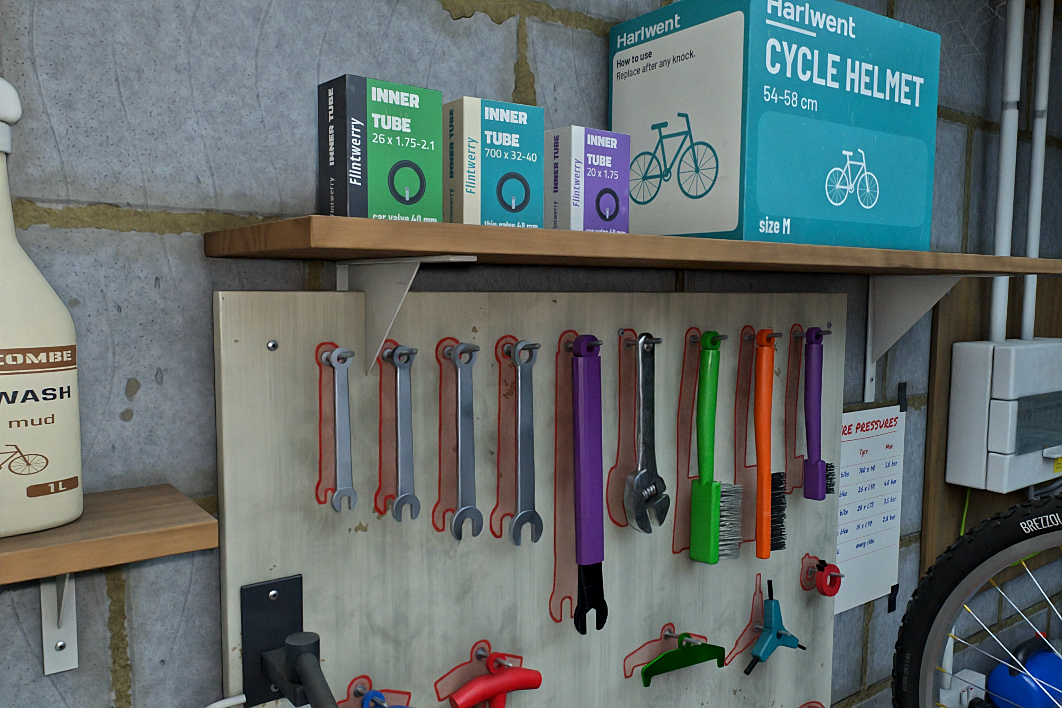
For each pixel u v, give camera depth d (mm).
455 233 539
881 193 850
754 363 1011
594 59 878
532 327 806
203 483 671
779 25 744
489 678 767
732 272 1035
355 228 497
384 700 706
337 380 659
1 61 569
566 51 855
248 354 645
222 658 691
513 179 670
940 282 1137
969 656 1499
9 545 494
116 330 624
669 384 926
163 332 644
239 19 660
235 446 644
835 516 1140
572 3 855
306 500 682
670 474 938
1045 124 1401
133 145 621
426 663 763
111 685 641
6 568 481
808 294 1065
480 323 770
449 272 792
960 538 1102
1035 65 1476
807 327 1069
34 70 580
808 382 1029
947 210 1333
